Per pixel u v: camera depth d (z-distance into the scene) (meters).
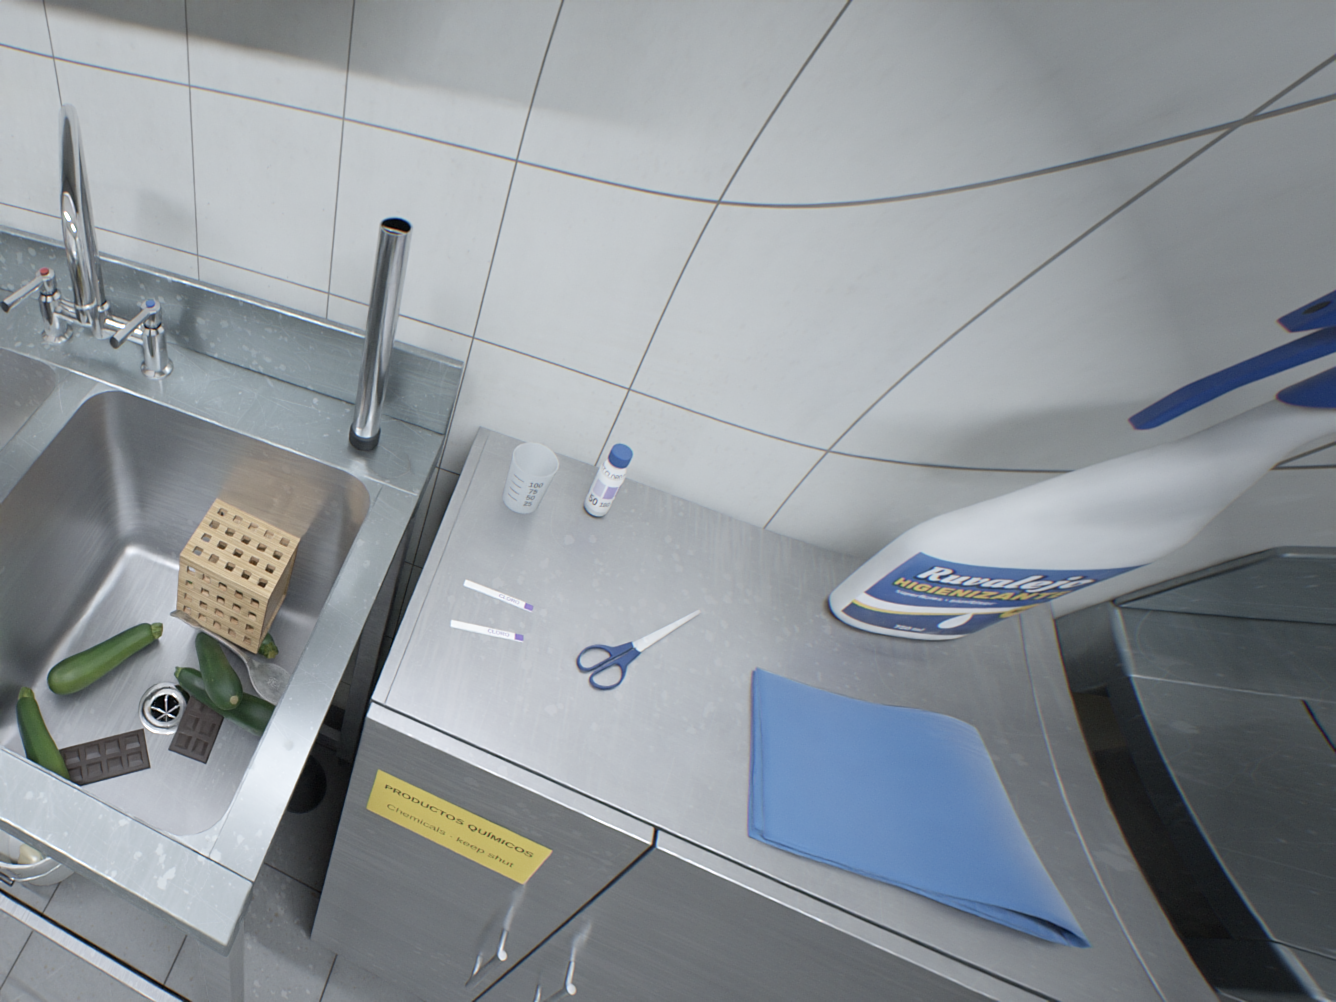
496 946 1.027
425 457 0.981
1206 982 0.648
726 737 0.741
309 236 0.923
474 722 0.754
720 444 0.860
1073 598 0.853
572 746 0.739
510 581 0.847
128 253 1.069
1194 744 0.765
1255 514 0.784
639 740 0.741
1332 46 0.630
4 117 0.995
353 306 0.965
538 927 0.923
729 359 0.790
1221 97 0.639
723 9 0.634
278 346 1.025
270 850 1.619
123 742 1.102
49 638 1.168
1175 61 0.630
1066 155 0.653
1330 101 0.642
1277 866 0.715
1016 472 0.782
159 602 1.241
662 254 0.749
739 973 0.776
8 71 0.944
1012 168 0.657
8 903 1.477
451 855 0.894
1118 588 0.839
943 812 0.686
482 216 0.809
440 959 1.167
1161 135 0.648
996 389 0.741
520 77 0.701
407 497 0.944
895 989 0.673
